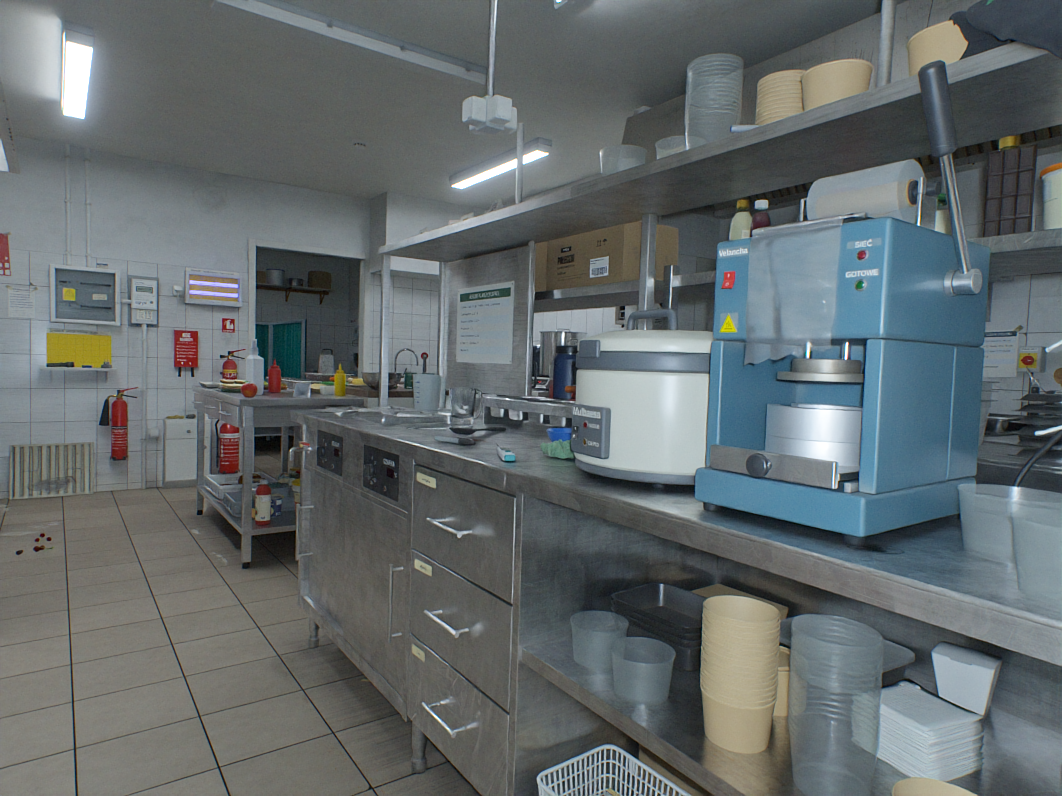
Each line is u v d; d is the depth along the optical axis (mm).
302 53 3412
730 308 983
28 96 4183
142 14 3102
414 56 3265
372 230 6405
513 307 2445
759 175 1472
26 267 5035
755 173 1458
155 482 5574
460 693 1565
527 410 2003
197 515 4654
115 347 5366
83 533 4139
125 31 3273
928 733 969
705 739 1062
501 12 2944
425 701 1714
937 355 903
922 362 878
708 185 1562
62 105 4186
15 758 1886
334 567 2374
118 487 5432
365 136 4634
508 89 3757
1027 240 1200
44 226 5083
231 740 1979
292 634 2721
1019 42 927
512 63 3433
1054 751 1079
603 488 1149
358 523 2123
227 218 5765
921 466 894
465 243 2426
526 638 1380
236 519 3744
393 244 2632
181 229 5578
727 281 980
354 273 9760
